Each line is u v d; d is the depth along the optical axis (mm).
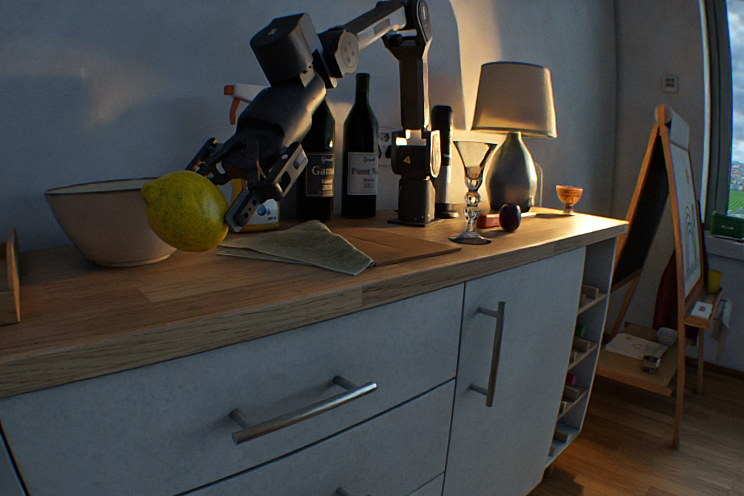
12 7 466
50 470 287
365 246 665
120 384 332
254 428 389
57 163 601
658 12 1900
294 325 443
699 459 1296
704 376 1929
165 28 677
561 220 1087
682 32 1834
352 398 466
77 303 382
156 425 360
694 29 1779
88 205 443
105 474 326
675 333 1817
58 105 579
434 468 692
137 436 348
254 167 441
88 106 618
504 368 783
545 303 851
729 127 1995
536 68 1056
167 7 667
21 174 558
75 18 556
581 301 1079
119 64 637
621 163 2255
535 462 1025
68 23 550
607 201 2274
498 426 820
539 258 779
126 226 475
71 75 582
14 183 552
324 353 487
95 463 319
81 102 607
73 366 294
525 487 1024
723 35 1880
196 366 383
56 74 562
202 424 395
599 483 1266
